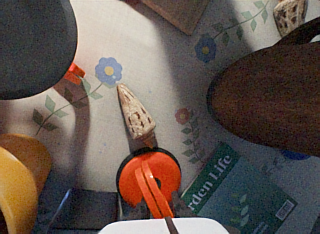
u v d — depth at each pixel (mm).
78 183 246
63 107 221
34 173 162
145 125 212
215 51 251
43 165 191
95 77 222
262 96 152
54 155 230
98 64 219
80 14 205
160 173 244
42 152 203
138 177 177
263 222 336
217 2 237
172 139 264
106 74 223
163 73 241
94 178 249
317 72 115
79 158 239
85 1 202
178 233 97
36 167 171
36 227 245
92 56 216
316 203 370
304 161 336
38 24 123
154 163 239
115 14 213
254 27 258
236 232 123
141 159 237
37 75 125
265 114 152
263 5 253
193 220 119
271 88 145
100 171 249
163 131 257
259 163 312
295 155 281
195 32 240
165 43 233
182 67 245
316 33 179
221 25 245
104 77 224
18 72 123
